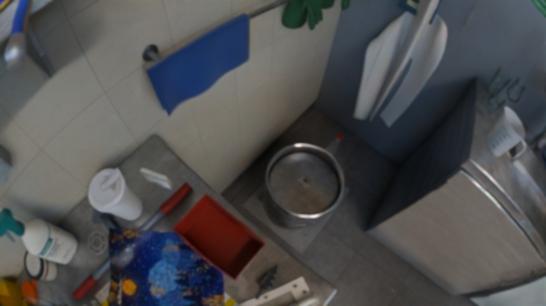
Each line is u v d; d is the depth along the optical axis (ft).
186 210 1.802
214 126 3.013
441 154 2.876
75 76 1.205
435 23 2.704
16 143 0.990
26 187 1.181
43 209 1.407
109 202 1.318
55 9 0.818
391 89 4.227
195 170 3.275
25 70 0.852
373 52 3.606
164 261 1.567
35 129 1.102
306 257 4.250
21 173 1.103
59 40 0.964
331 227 4.573
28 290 1.128
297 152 4.359
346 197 4.921
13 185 1.056
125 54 1.449
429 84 3.541
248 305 1.429
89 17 1.049
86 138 1.546
